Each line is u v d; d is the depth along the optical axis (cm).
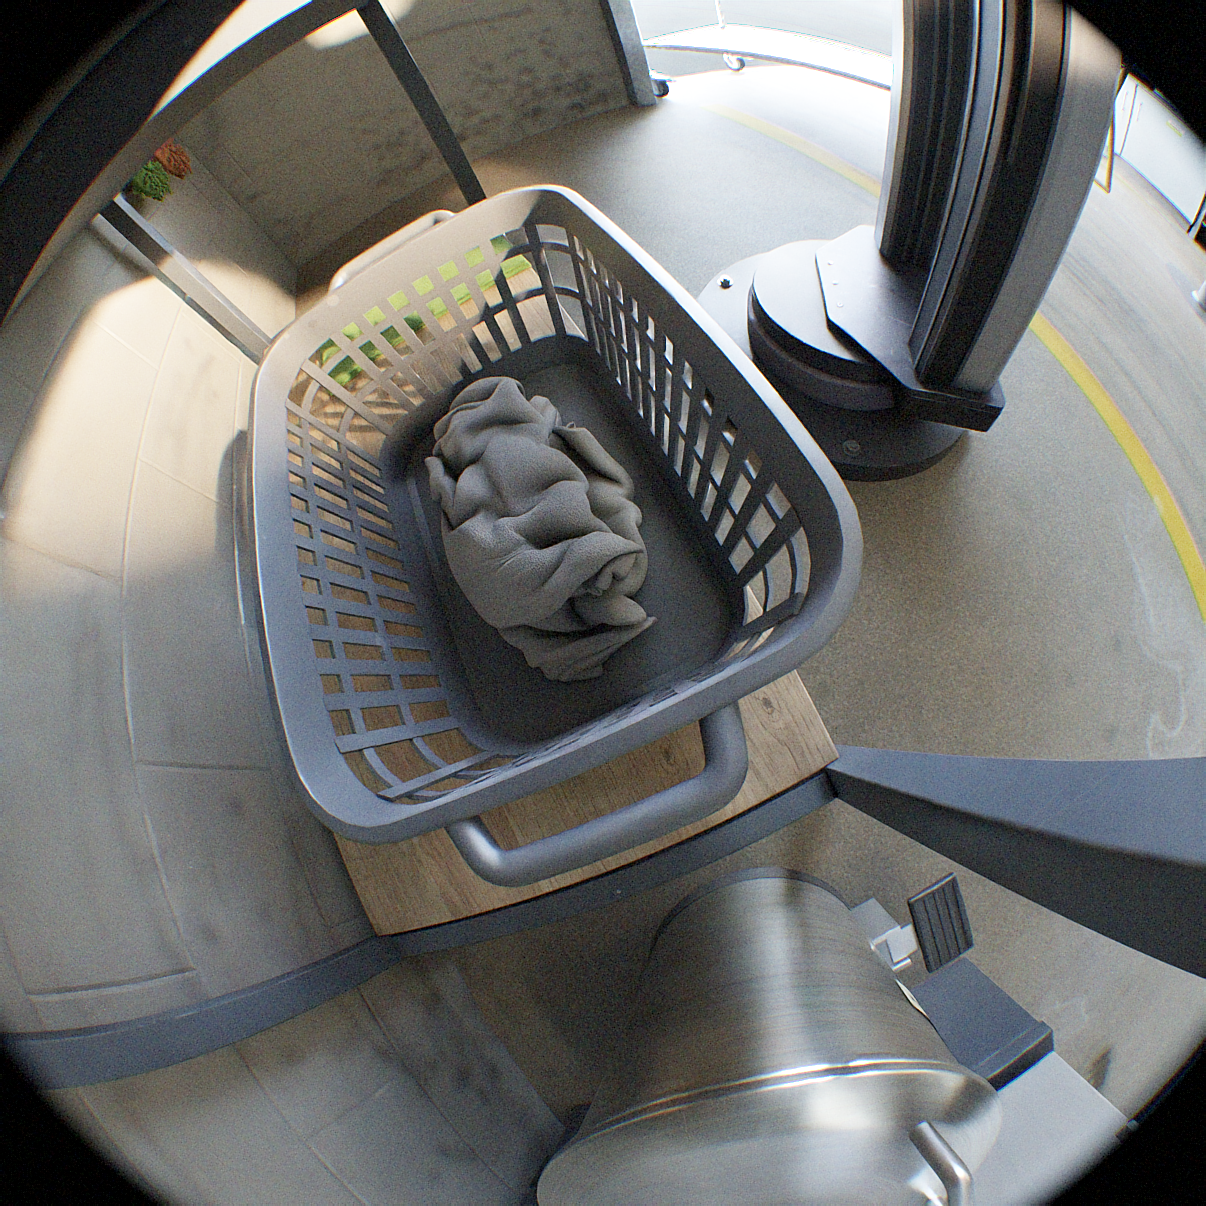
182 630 44.2
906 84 24.7
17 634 20.0
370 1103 27.2
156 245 42.2
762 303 57.6
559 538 39.4
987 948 41.1
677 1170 11.1
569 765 21.5
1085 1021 26.8
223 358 69.5
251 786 44.6
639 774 42.7
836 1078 12.6
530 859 20.7
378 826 22.7
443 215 36.7
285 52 46.1
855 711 56.0
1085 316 58.4
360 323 41.2
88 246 29.1
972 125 17.6
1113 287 57.1
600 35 79.8
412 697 38.8
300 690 28.2
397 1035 38.8
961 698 52.6
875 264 54.1
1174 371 48.3
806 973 25.6
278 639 28.4
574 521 38.0
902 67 22.6
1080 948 34.3
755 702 42.1
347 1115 23.6
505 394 41.9
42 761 19.0
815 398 62.1
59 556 27.6
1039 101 9.1
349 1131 21.8
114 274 37.2
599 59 89.7
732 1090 13.9
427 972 51.6
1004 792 12.6
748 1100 13.1
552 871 20.5
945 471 60.2
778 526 28.8
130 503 40.6
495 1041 51.7
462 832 21.9
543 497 40.0
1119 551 49.0
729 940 34.9
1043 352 59.7
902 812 21.6
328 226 113.4
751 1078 14.8
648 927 54.4
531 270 62.9
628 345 39.2
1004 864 11.1
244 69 19.8
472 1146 31.1
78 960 12.1
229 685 48.8
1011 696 50.6
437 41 66.7
